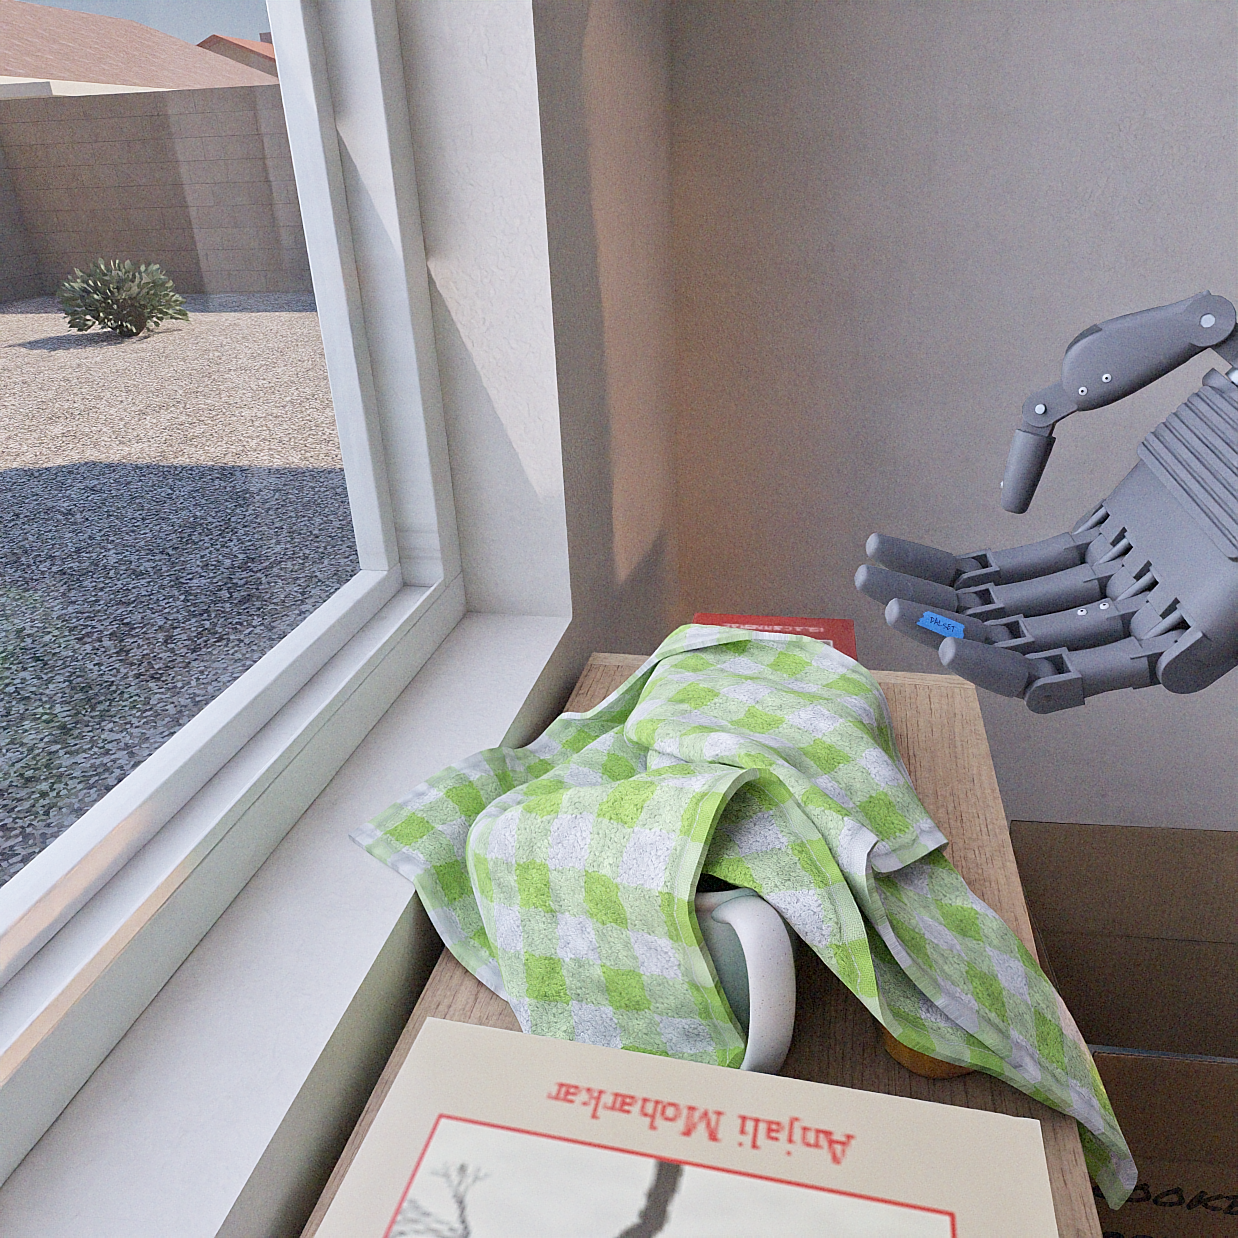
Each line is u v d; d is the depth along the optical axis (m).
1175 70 1.003
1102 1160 0.432
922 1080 0.427
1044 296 1.118
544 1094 0.340
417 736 0.640
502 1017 0.467
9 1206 0.359
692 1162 0.315
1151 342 0.302
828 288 1.161
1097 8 0.994
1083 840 1.162
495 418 0.733
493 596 0.801
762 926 0.346
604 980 0.402
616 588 0.958
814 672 0.570
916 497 1.248
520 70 0.627
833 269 1.151
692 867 0.360
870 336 1.175
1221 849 1.142
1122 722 1.324
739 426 1.255
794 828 0.384
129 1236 0.347
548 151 0.660
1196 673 0.272
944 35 1.030
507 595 0.798
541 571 0.782
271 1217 0.383
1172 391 1.134
